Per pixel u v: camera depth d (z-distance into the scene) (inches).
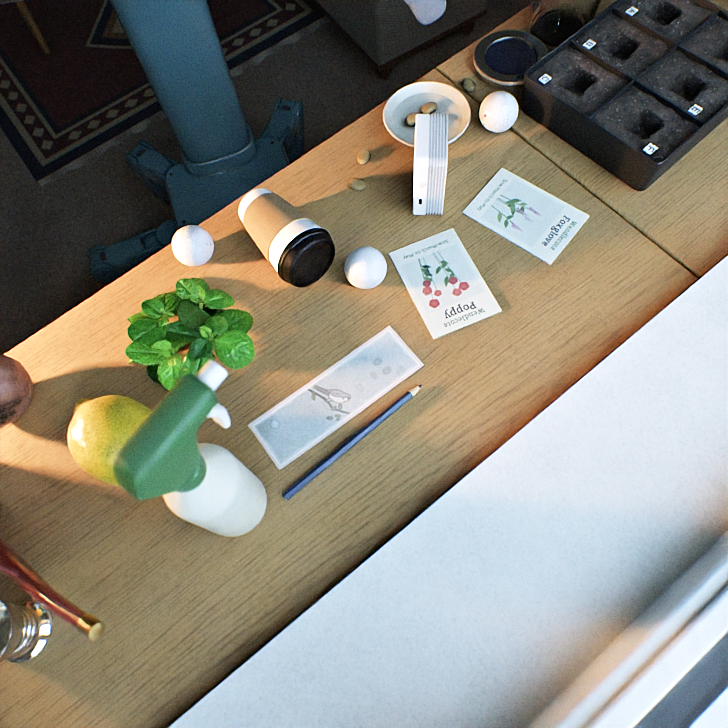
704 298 22.20
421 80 28.51
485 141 26.80
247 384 23.09
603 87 25.20
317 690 18.15
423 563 19.34
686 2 26.70
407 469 21.35
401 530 20.64
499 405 22.01
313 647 18.62
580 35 26.50
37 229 65.46
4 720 19.18
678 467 19.91
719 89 24.66
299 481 21.22
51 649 19.90
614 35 26.37
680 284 23.36
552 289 23.69
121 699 19.17
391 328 23.51
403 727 17.61
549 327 23.07
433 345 23.14
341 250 25.13
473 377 22.51
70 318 24.83
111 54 75.11
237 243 25.66
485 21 72.69
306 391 22.76
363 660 18.38
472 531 19.61
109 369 23.78
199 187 52.67
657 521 19.30
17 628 18.17
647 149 23.67
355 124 27.75
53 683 19.50
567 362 22.46
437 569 19.23
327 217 25.84
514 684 17.83
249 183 52.43
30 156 69.47
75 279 62.54
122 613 20.18
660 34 25.82
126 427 19.87
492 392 22.23
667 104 24.49
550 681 17.79
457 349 23.00
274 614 19.81
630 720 15.28
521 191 25.50
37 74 74.70
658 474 19.87
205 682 19.18
